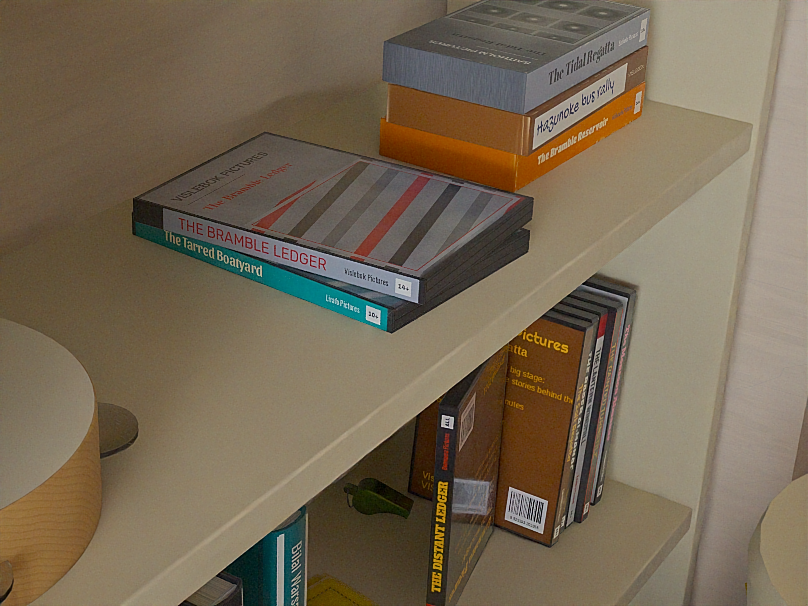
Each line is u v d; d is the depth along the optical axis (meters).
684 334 1.196
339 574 1.150
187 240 0.850
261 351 0.758
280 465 0.665
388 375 0.741
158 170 0.984
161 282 0.823
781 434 1.244
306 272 0.809
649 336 1.214
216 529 0.620
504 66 0.931
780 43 1.124
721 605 1.340
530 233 0.904
